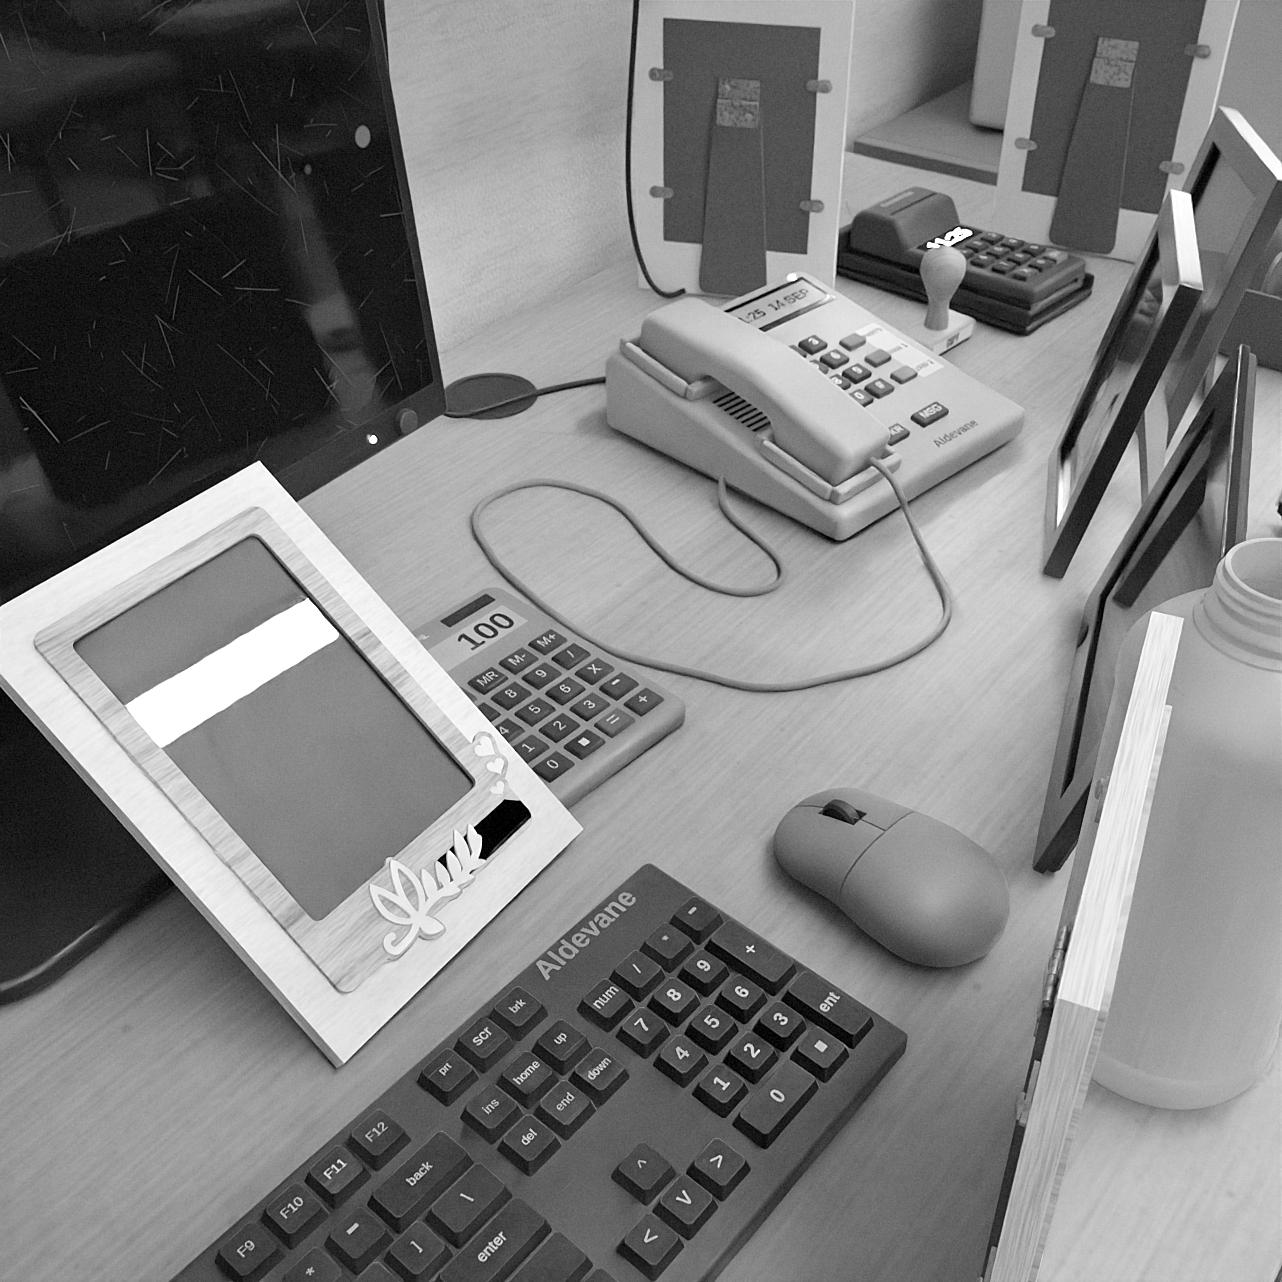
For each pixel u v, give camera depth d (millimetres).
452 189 1053
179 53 591
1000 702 755
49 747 714
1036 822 685
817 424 862
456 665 756
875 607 823
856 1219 527
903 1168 543
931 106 1521
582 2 1089
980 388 968
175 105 595
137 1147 554
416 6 966
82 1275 514
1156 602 647
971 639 798
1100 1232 522
